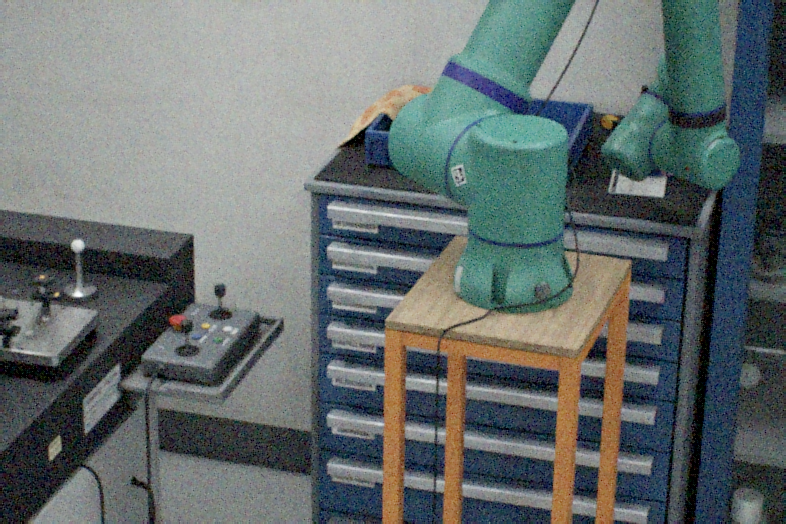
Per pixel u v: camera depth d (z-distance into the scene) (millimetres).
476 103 3292
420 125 3329
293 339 4666
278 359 4699
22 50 4585
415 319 3200
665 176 3861
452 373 3607
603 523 3620
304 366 4686
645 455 3834
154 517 3981
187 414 4833
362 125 4007
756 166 3692
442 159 3270
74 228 3968
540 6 3303
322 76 4391
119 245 3890
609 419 3536
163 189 4616
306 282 4599
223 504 4658
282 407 4746
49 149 4665
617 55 4176
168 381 3664
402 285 3852
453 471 3684
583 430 3854
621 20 4144
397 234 3810
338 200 3819
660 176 3861
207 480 4762
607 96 4217
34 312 3601
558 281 3244
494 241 3211
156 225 4658
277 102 4447
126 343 3681
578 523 3935
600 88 4214
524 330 3167
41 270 3909
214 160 4548
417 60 4311
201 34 4437
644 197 3758
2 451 3226
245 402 4771
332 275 3892
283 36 4382
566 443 3174
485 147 3164
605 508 3607
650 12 4119
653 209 3701
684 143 3473
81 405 3514
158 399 4842
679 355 3915
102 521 3680
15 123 4665
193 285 3982
